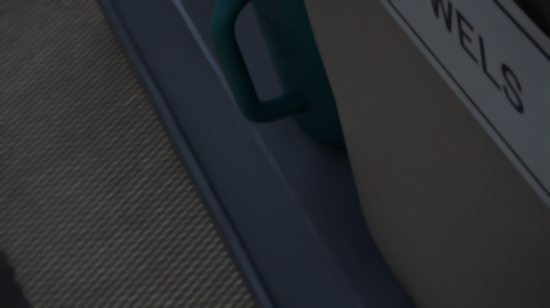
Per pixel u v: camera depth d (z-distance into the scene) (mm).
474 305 485
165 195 968
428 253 523
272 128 756
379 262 670
